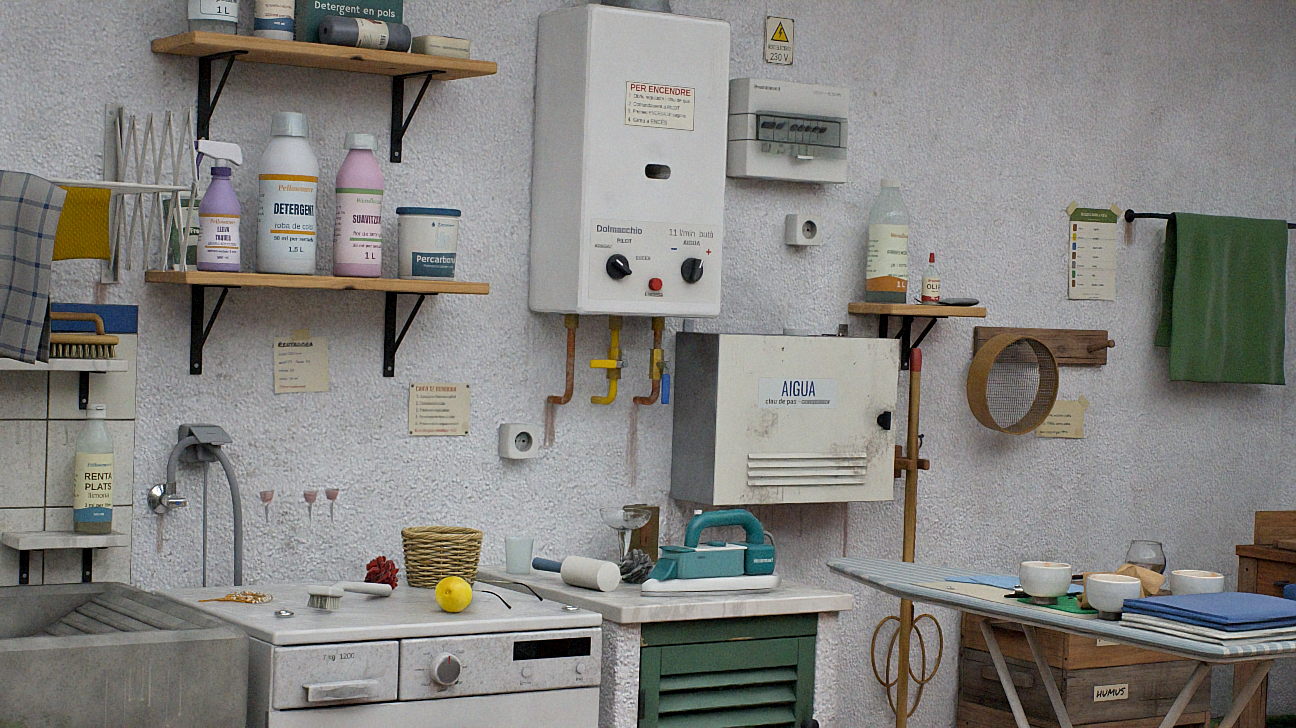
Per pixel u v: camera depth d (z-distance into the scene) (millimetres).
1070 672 4620
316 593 3586
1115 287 5144
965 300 4713
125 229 3740
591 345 4357
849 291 4709
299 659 3405
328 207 4030
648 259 4179
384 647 3486
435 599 3807
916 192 4798
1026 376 5002
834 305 4688
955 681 4926
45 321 3374
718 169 4260
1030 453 5020
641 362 4423
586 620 3694
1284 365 5474
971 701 4862
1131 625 3563
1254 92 5374
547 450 4310
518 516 4282
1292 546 4857
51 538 3665
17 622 3690
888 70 4740
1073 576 4841
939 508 4876
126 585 3768
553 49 4189
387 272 4103
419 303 4004
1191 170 5265
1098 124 5089
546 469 4313
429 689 3533
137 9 3815
